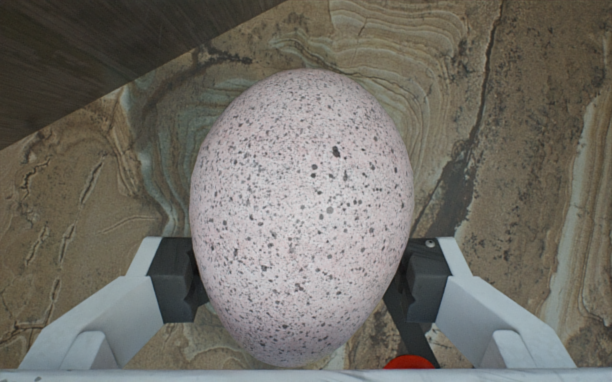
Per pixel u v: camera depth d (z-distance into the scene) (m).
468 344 0.099
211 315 0.439
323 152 0.082
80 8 0.287
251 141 0.085
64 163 0.437
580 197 0.439
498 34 0.437
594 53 0.437
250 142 0.085
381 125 0.092
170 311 0.106
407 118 0.437
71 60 0.342
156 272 0.100
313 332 0.090
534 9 0.436
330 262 0.083
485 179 0.438
